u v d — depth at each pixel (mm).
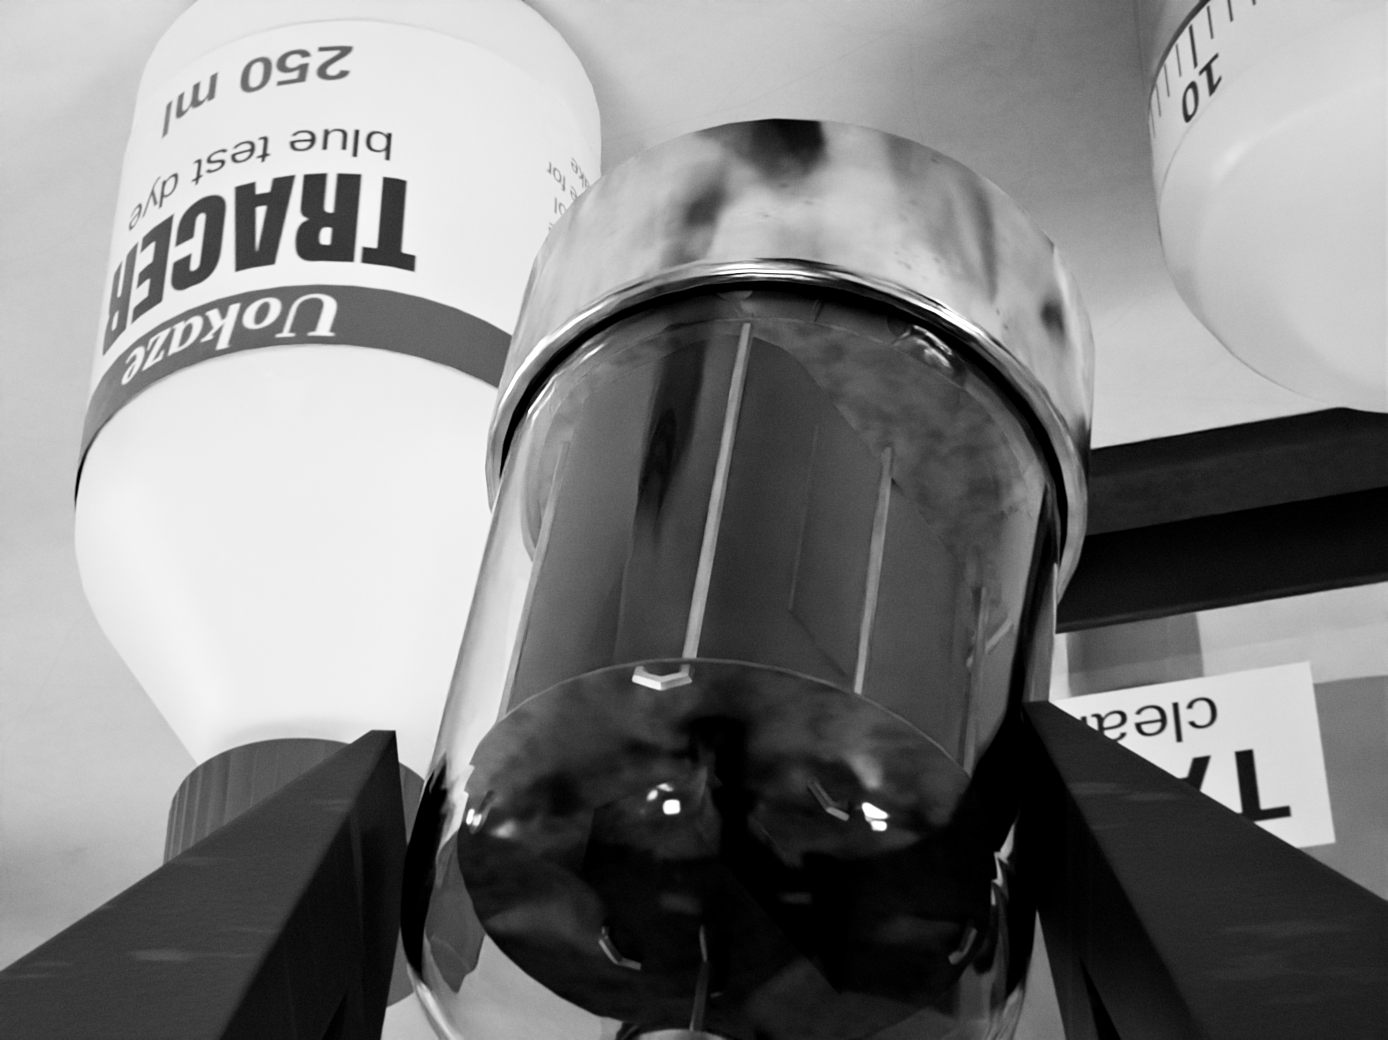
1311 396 428
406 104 437
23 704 576
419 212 425
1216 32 409
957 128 478
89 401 432
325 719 397
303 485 403
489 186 434
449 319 416
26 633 562
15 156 486
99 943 191
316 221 422
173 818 397
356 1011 210
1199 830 197
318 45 443
